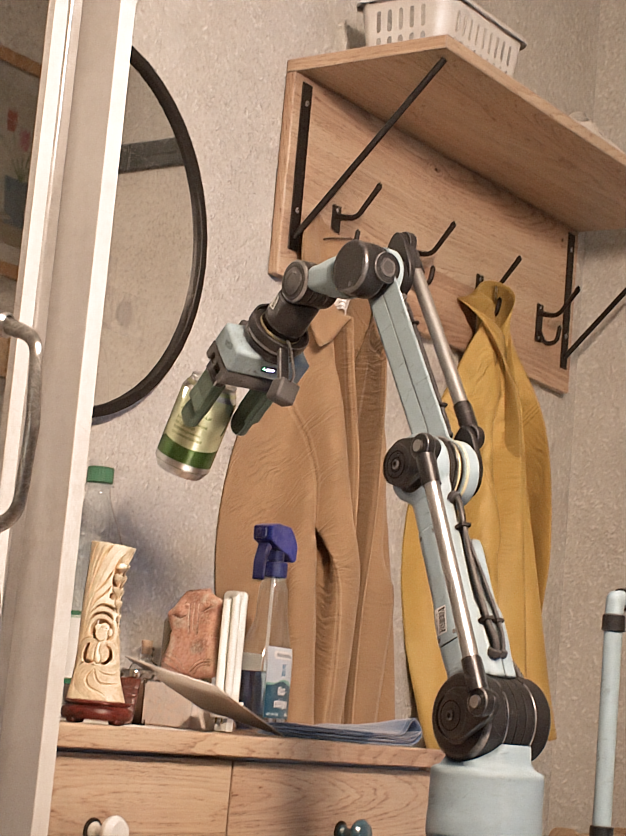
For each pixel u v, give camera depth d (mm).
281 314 1998
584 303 3457
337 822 2057
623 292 3302
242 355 2010
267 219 2662
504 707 1623
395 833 2153
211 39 2565
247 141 2627
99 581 1806
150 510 2437
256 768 1938
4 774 1417
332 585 2547
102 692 1790
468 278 3084
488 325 3022
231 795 1903
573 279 3393
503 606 2935
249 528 2593
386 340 1890
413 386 1843
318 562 2592
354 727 2256
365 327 2735
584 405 3418
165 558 2460
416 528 2966
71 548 1433
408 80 2693
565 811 3294
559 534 3369
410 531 2954
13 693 1427
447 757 1650
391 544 2910
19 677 1426
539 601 2974
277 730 2184
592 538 3360
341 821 2061
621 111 3486
